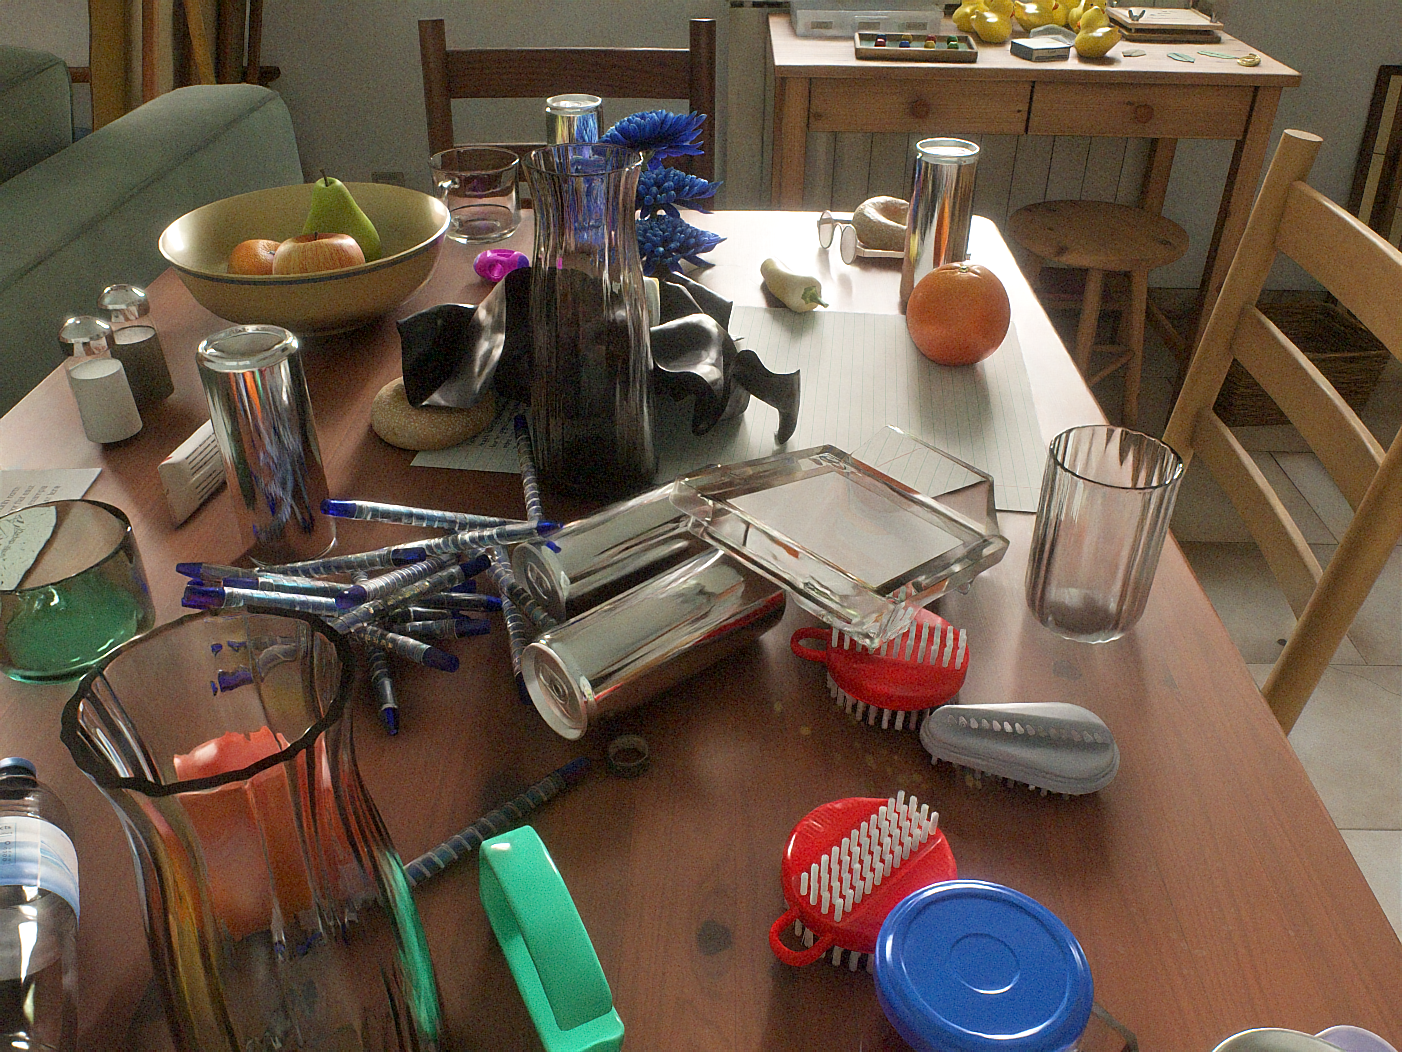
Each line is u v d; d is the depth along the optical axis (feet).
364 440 2.575
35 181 3.694
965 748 1.689
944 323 2.754
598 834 1.629
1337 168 8.618
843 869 1.453
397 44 8.305
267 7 8.181
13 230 3.314
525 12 8.165
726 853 1.602
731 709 1.847
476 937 1.484
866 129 6.614
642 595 1.812
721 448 2.546
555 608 1.975
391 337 3.039
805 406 2.714
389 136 8.676
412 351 2.523
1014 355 2.957
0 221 3.370
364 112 8.581
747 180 8.399
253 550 2.136
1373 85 8.276
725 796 1.691
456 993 1.415
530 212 3.894
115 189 3.730
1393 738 5.266
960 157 2.962
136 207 3.759
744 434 2.599
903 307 3.223
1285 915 1.514
